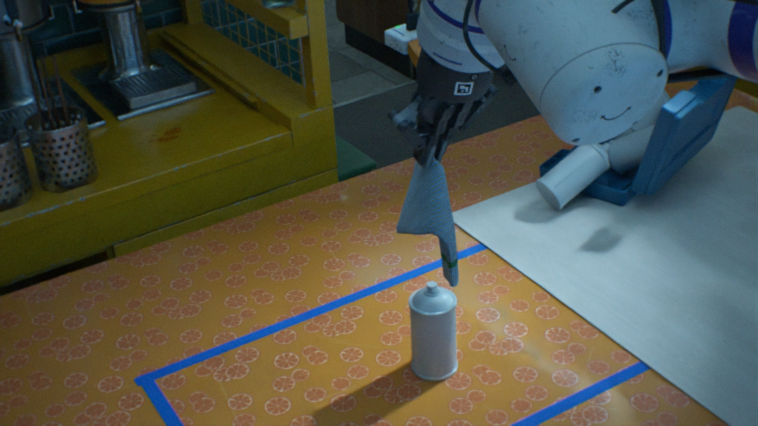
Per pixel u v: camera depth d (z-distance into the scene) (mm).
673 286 1601
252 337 1549
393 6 4305
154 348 1538
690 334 1494
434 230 1062
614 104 755
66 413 1420
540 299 1595
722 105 1878
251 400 1424
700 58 810
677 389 1396
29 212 1779
